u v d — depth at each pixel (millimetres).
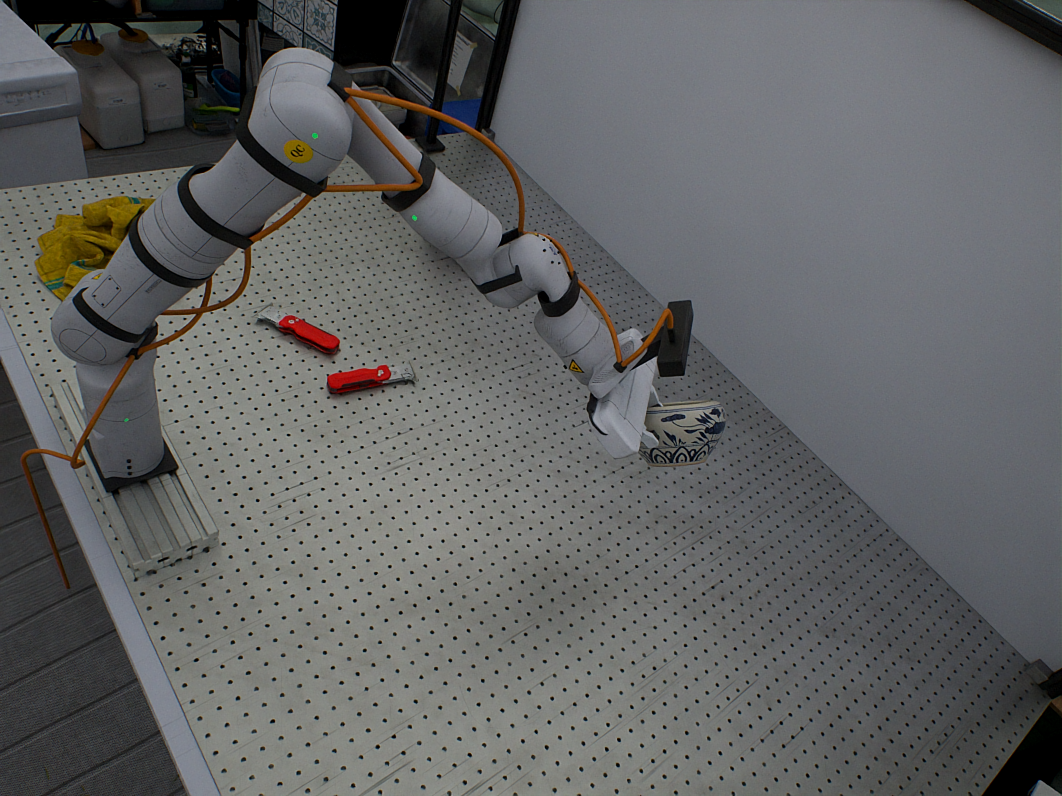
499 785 1029
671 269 1801
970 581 1459
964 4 1177
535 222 1953
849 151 1386
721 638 1276
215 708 999
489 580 1232
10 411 2127
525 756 1063
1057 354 1225
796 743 1185
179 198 769
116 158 2968
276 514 1209
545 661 1169
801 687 1254
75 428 1169
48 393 1244
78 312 884
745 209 1593
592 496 1410
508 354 1598
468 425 1439
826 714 1233
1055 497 1293
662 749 1122
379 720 1043
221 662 1039
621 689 1168
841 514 1546
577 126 1896
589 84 1823
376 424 1382
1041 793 885
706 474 1520
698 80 1586
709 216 1670
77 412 1197
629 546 1351
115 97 2862
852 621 1373
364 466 1314
